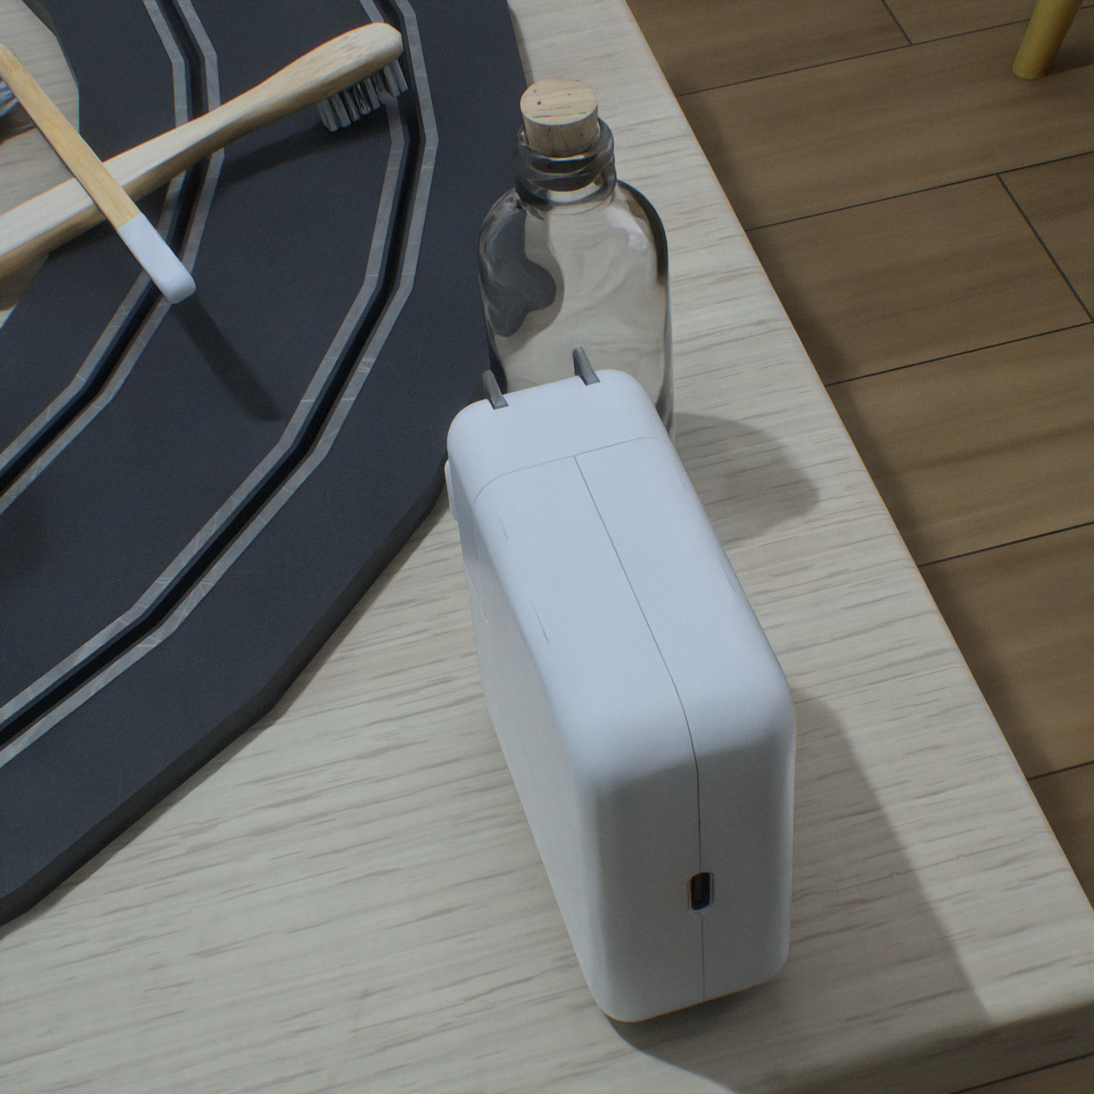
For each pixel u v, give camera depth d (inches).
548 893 16.52
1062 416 49.73
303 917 16.51
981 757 17.11
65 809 16.93
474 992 15.99
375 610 18.51
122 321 20.69
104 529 18.91
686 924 14.60
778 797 13.87
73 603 18.36
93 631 18.14
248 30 23.78
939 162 56.08
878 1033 15.56
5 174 22.86
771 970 15.40
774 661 13.58
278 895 16.66
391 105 22.70
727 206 21.82
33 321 20.79
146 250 19.04
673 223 21.66
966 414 49.97
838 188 55.64
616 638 13.63
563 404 15.05
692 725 13.28
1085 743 43.61
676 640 13.59
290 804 17.22
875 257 53.78
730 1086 15.37
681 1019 15.73
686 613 13.73
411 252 21.10
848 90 58.34
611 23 23.99
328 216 21.57
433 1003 15.95
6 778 17.17
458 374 19.93
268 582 18.38
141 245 19.12
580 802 13.54
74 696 17.67
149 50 23.65
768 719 13.37
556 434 14.86
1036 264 53.24
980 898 16.25
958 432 49.60
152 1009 16.06
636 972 14.85
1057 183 55.23
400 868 16.75
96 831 16.86
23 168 22.91
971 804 16.82
